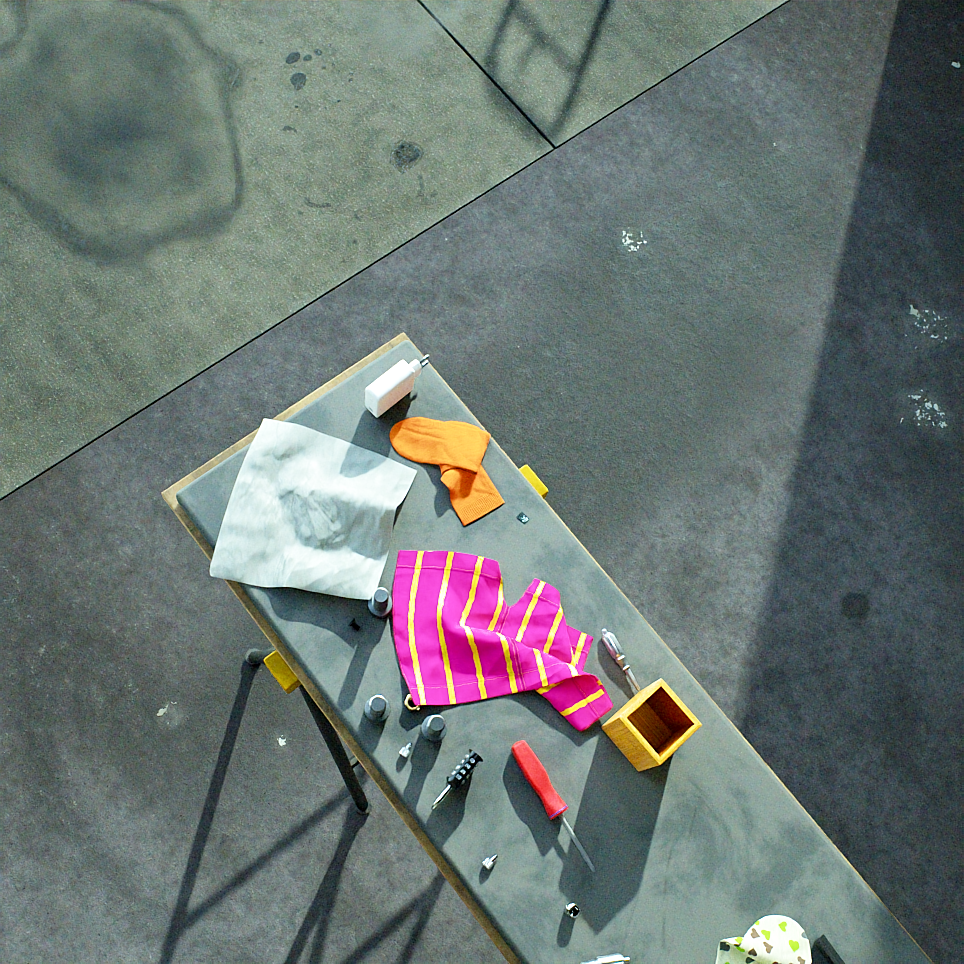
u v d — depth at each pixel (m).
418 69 2.592
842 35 2.773
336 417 1.454
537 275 2.427
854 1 2.819
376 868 1.955
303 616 1.355
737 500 2.285
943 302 2.517
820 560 2.257
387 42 2.611
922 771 2.123
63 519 2.118
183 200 2.398
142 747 1.985
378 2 2.651
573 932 1.258
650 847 1.301
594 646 1.381
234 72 2.533
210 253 2.359
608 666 1.373
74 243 2.332
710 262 2.488
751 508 2.282
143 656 2.043
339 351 2.309
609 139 2.580
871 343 2.457
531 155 2.540
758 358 2.412
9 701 1.989
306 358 2.295
